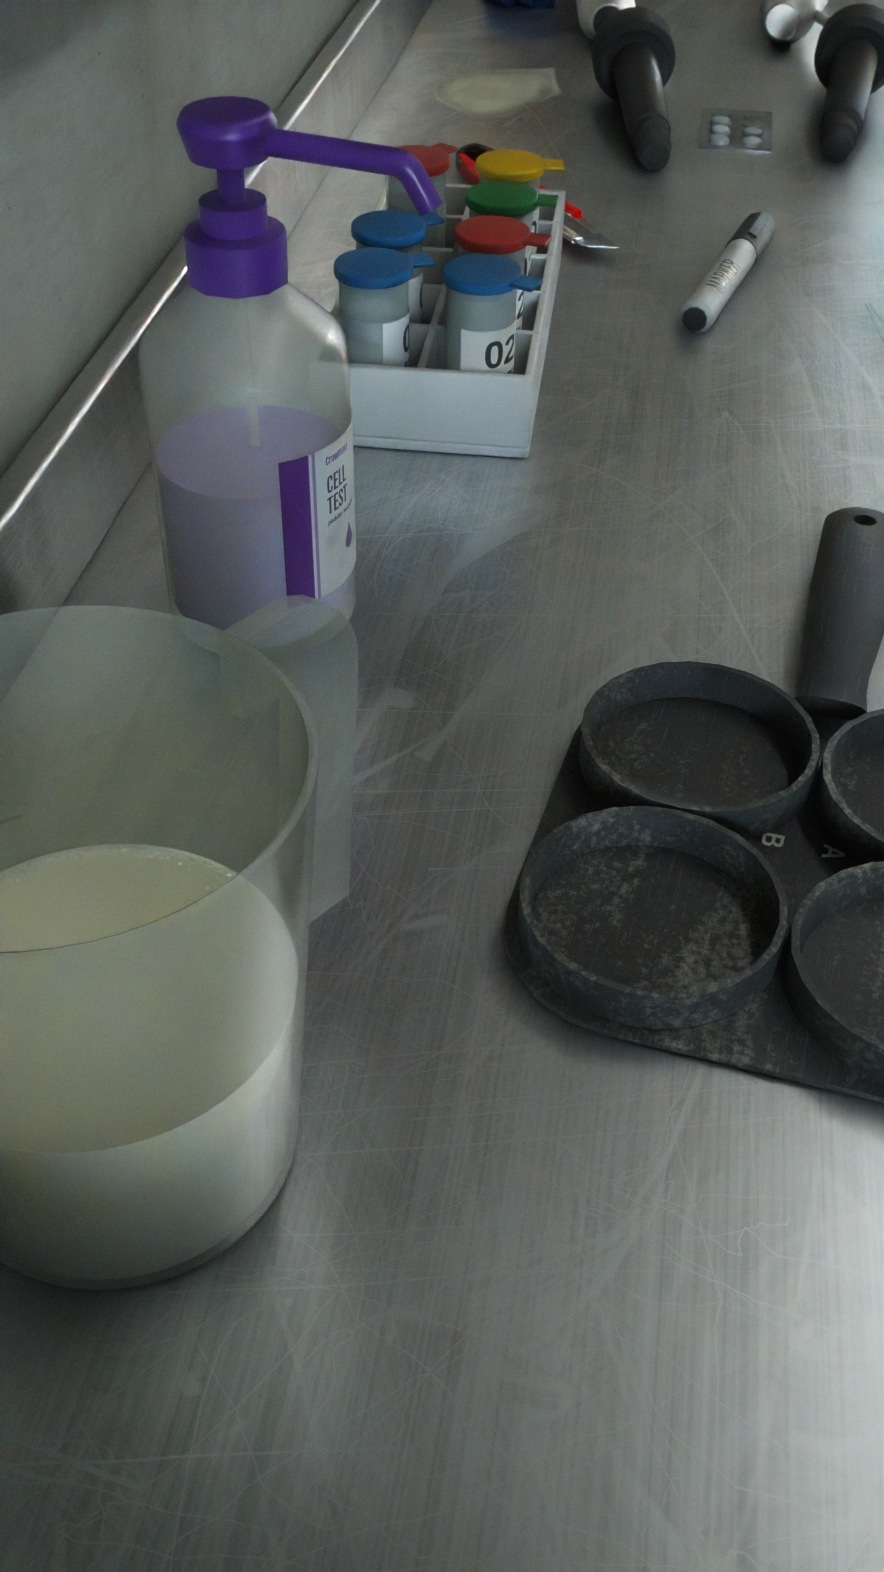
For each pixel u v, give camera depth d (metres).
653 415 0.723
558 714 0.550
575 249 0.874
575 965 0.436
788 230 0.899
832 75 1.033
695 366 0.763
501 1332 0.369
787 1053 0.431
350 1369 0.361
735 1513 0.337
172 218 0.724
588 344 0.780
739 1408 0.355
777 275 0.849
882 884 0.472
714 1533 0.334
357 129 1.025
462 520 0.650
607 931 0.465
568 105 1.068
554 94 1.084
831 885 0.463
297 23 0.909
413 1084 0.425
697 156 0.992
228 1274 0.380
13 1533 0.332
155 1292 0.376
